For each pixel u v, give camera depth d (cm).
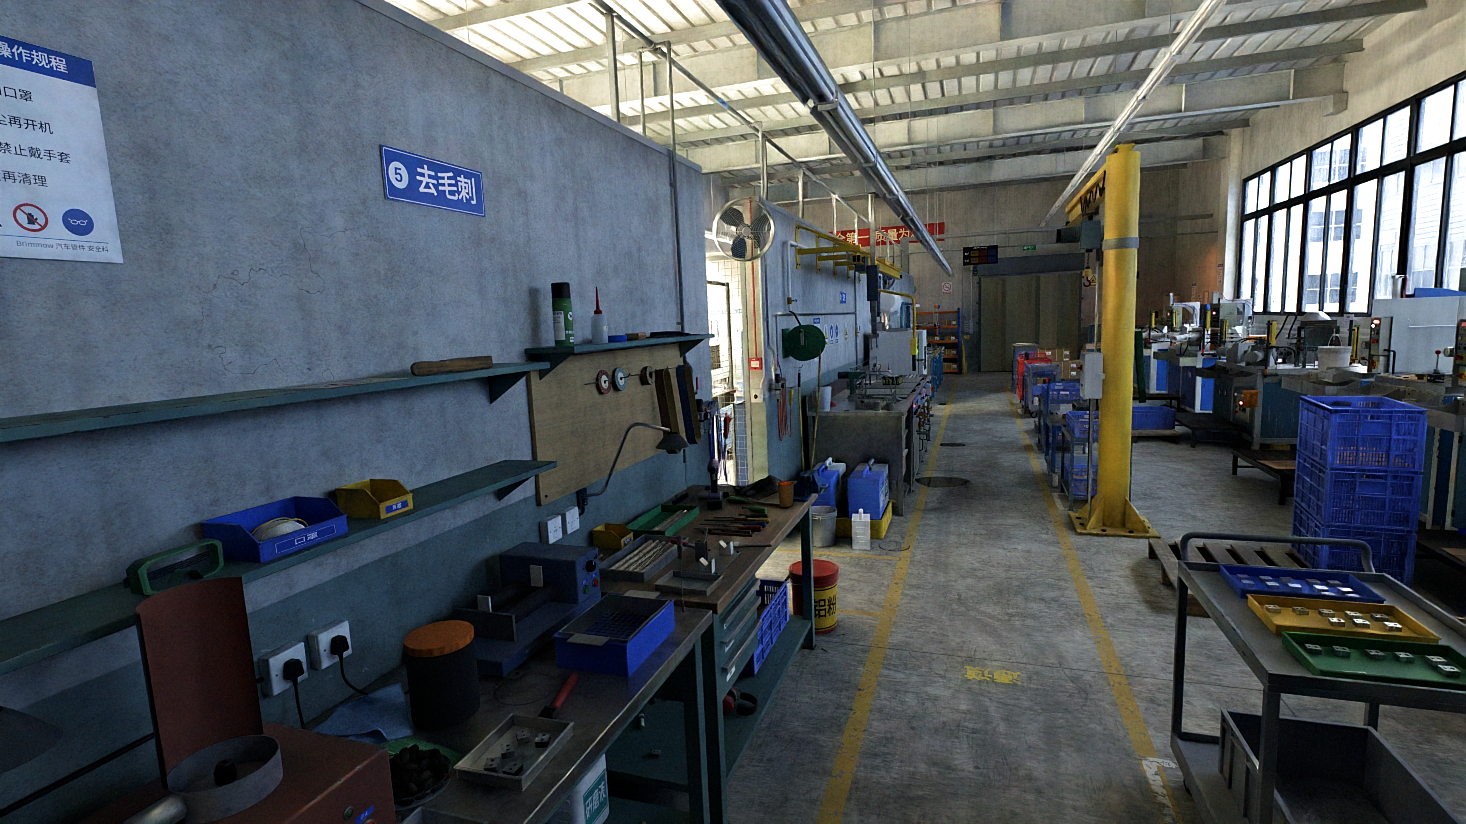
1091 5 691.2
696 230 389.6
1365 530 383.2
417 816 125.2
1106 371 527.0
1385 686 161.0
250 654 117.3
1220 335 910.8
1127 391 522.8
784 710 310.4
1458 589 405.5
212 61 142.7
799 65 255.4
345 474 173.2
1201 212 1558.7
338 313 171.1
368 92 179.3
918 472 754.6
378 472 182.7
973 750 276.5
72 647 104.5
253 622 151.2
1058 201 1345.0
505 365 209.2
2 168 111.6
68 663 120.4
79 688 121.9
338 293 171.1
